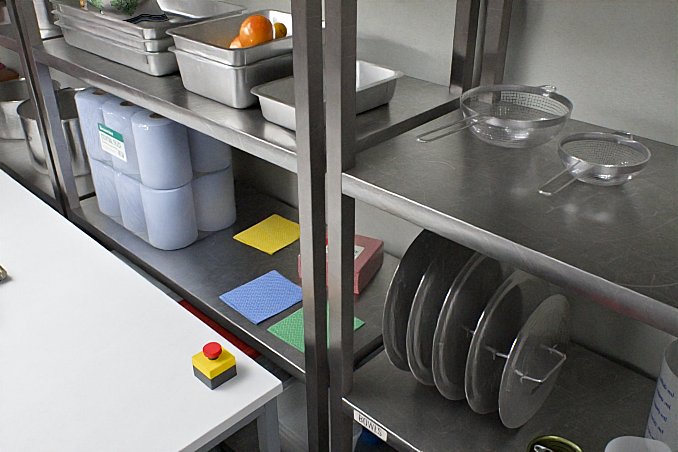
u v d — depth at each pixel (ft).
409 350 4.236
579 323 5.149
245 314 5.455
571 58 4.397
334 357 4.495
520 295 4.248
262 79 4.622
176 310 5.358
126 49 5.406
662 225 3.187
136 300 5.481
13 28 6.310
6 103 8.536
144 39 5.138
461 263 4.397
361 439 6.451
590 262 2.909
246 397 4.503
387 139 4.377
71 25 5.959
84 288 5.637
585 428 4.371
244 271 6.025
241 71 4.455
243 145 4.321
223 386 4.597
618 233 3.124
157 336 5.074
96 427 4.279
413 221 3.473
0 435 4.227
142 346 4.973
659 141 4.193
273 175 7.298
